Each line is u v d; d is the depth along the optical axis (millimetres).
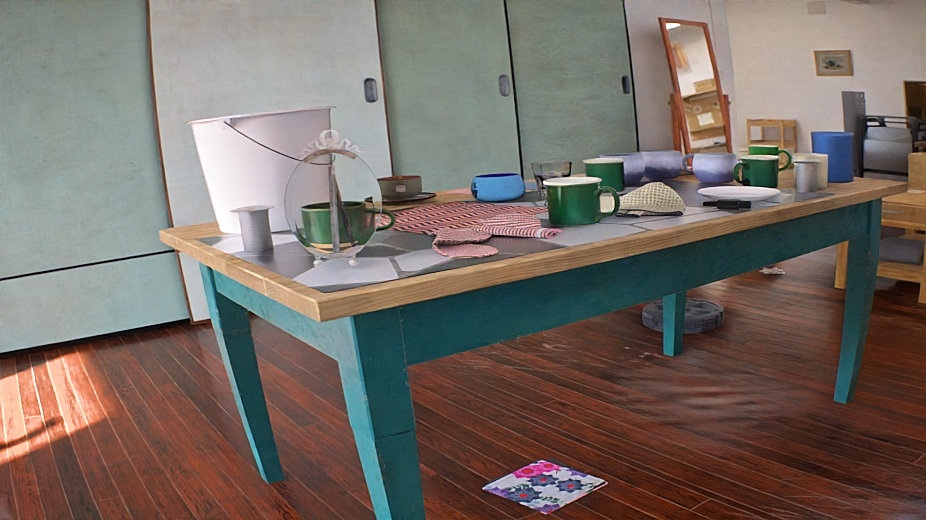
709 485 1414
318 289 818
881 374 1887
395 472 941
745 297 2854
